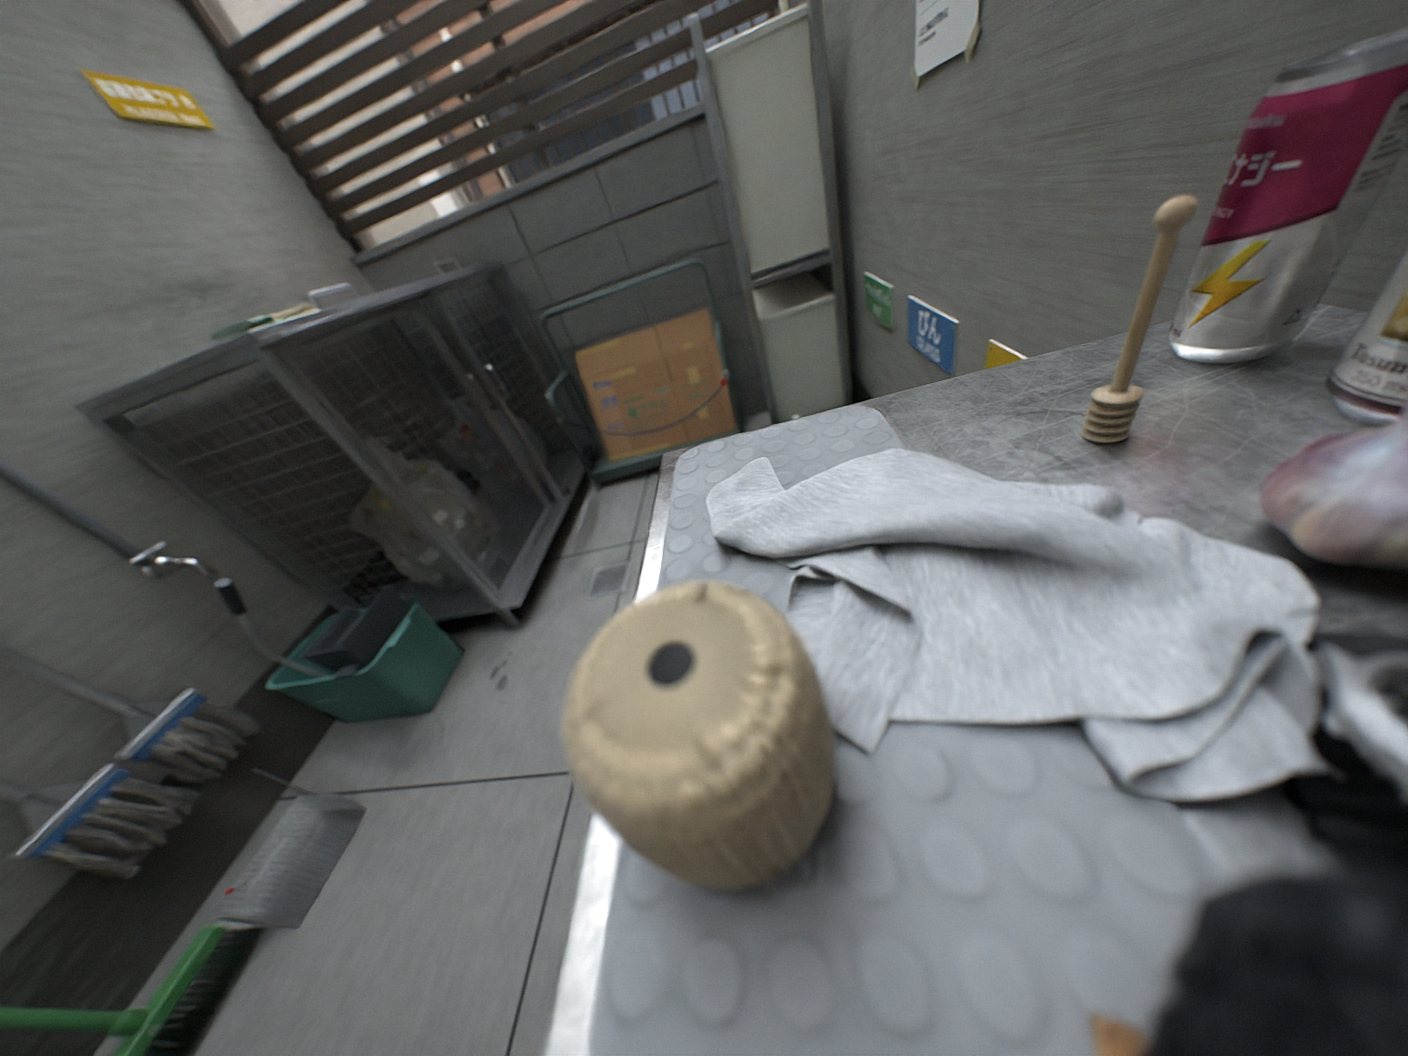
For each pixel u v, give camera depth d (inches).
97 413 39.48
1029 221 20.23
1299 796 4.25
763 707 3.73
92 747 36.92
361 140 63.35
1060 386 11.06
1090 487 6.91
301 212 65.59
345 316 40.22
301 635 53.74
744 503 10.30
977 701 5.67
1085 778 4.85
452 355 57.51
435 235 69.87
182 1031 31.68
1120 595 5.99
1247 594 5.81
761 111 42.91
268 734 48.56
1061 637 5.95
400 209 68.61
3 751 32.94
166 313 47.72
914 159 30.23
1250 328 9.12
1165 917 3.93
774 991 4.32
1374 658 3.66
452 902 34.56
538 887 33.52
